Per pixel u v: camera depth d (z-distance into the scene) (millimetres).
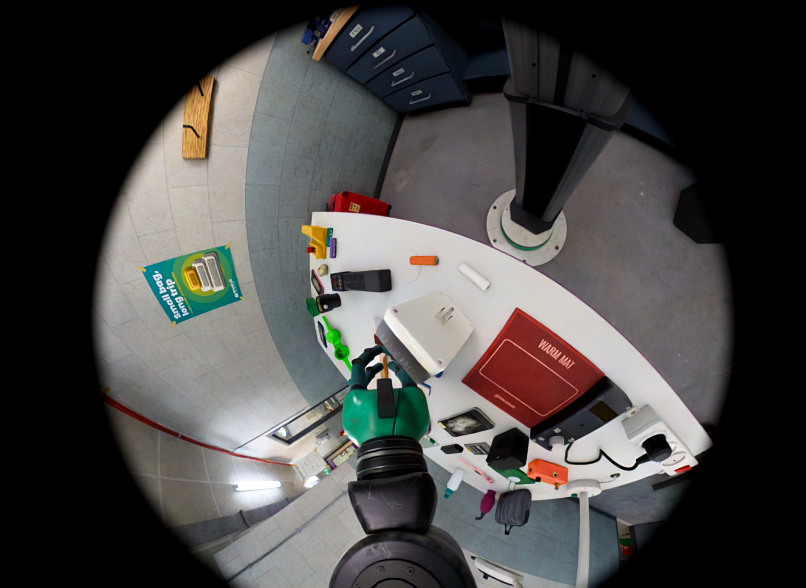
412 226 219
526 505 173
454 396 286
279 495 934
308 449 2585
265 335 956
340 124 436
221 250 411
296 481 1708
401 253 251
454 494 875
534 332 158
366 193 1012
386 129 644
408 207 1011
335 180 747
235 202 344
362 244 305
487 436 264
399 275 271
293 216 701
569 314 125
